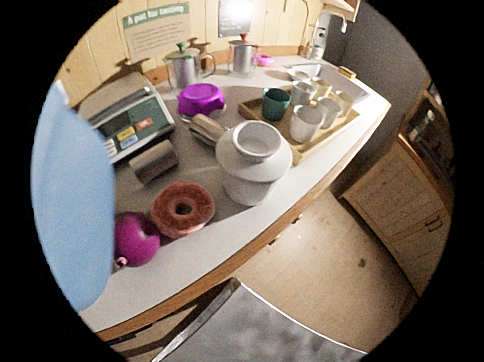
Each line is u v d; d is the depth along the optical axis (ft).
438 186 1.524
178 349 0.678
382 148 3.161
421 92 1.779
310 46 2.183
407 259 2.574
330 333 2.327
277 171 0.621
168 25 1.058
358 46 2.838
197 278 0.628
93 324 0.366
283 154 0.667
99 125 0.823
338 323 2.451
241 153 0.586
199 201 0.746
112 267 0.584
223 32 1.464
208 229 0.754
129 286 0.554
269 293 2.933
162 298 0.556
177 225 0.671
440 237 1.574
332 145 1.135
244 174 0.603
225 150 0.656
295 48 2.307
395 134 2.566
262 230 0.770
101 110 0.801
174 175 0.900
